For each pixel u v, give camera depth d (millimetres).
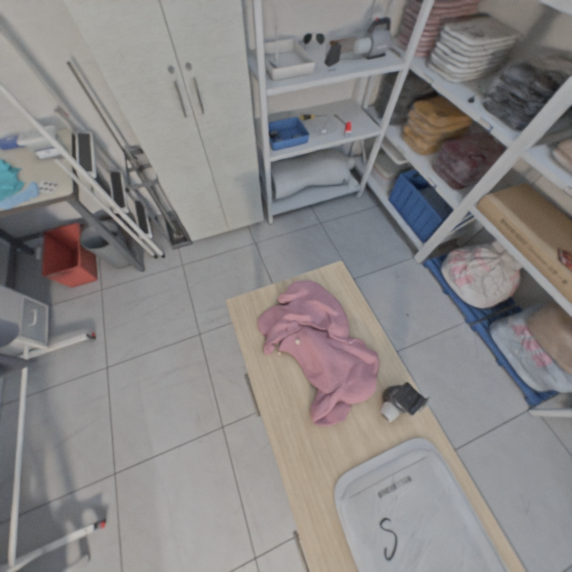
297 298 779
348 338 746
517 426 1414
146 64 969
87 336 1527
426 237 1779
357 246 1971
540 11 1182
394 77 1616
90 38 861
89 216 1309
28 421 1391
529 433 1399
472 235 1843
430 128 1497
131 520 1207
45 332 1562
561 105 920
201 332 1636
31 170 1213
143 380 1497
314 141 1605
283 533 1193
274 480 1286
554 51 1183
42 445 1341
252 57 1350
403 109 1698
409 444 633
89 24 835
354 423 659
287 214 2113
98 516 1212
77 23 824
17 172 1202
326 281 853
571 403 1472
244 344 750
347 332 750
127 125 1478
